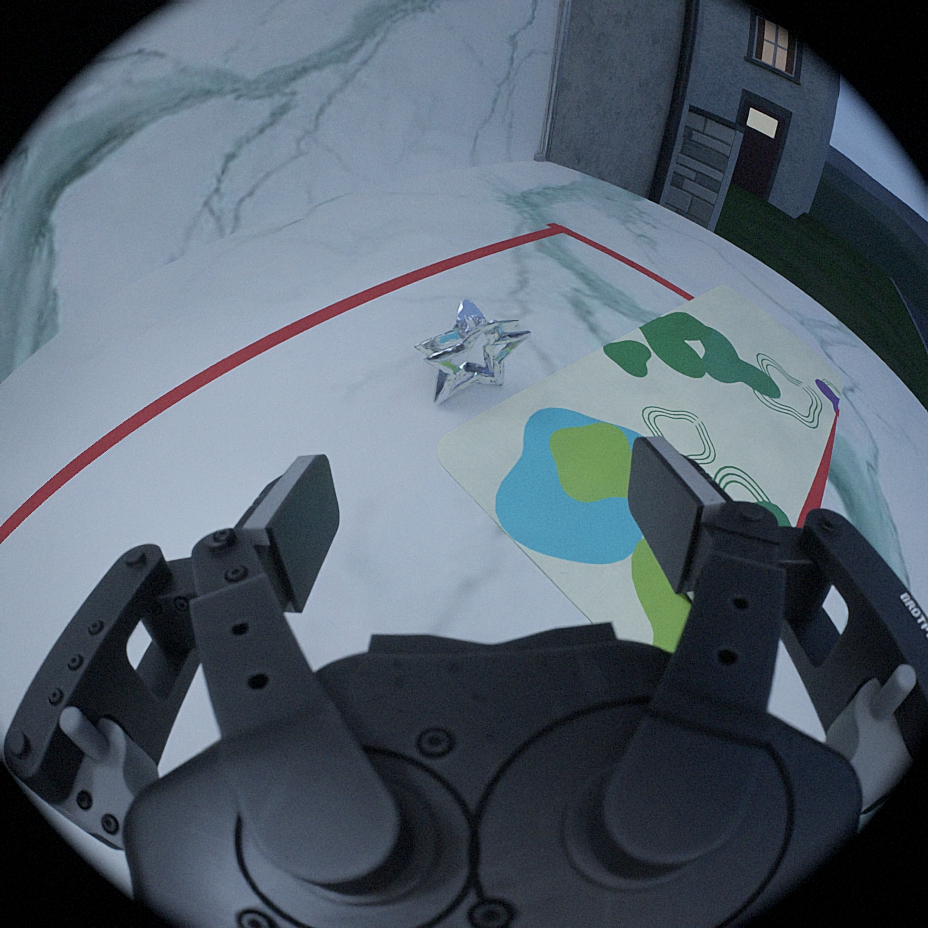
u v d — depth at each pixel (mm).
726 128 2007
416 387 335
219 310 396
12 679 144
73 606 197
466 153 721
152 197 386
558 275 466
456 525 265
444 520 267
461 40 493
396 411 319
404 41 442
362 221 538
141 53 196
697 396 354
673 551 83
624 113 1194
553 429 315
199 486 267
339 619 224
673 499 83
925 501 305
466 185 665
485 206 596
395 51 451
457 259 470
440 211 570
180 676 63
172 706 57
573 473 292
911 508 296
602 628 50
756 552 56
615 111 1158
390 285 426
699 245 618
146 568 62
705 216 2668
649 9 761
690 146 2349
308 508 95
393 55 456
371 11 359
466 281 439
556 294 437
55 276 333
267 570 75
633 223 627
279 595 79
